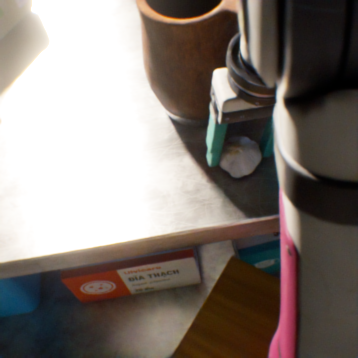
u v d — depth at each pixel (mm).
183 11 646
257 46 127
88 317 1283
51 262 634
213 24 545
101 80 752
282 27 119
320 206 151
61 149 696
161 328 1243
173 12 641
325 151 141
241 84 461
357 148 136
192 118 657
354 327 182
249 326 662
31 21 843
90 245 615
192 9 645
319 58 119
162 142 679
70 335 1266
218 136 556
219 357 647
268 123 581
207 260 1317
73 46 798
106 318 1275
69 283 1194
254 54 134
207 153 612
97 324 1271
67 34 814
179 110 643
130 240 611
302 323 195
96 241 616
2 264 624
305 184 151
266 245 1165
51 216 643
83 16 831
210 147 578
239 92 477
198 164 653
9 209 658
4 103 756
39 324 1292
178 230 609
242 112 505
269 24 117
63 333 1271
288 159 156
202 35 551
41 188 668
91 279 1190
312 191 150
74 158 685
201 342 660
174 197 633
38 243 626
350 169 141
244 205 614
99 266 1174
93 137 699
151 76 625
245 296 683
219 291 692
